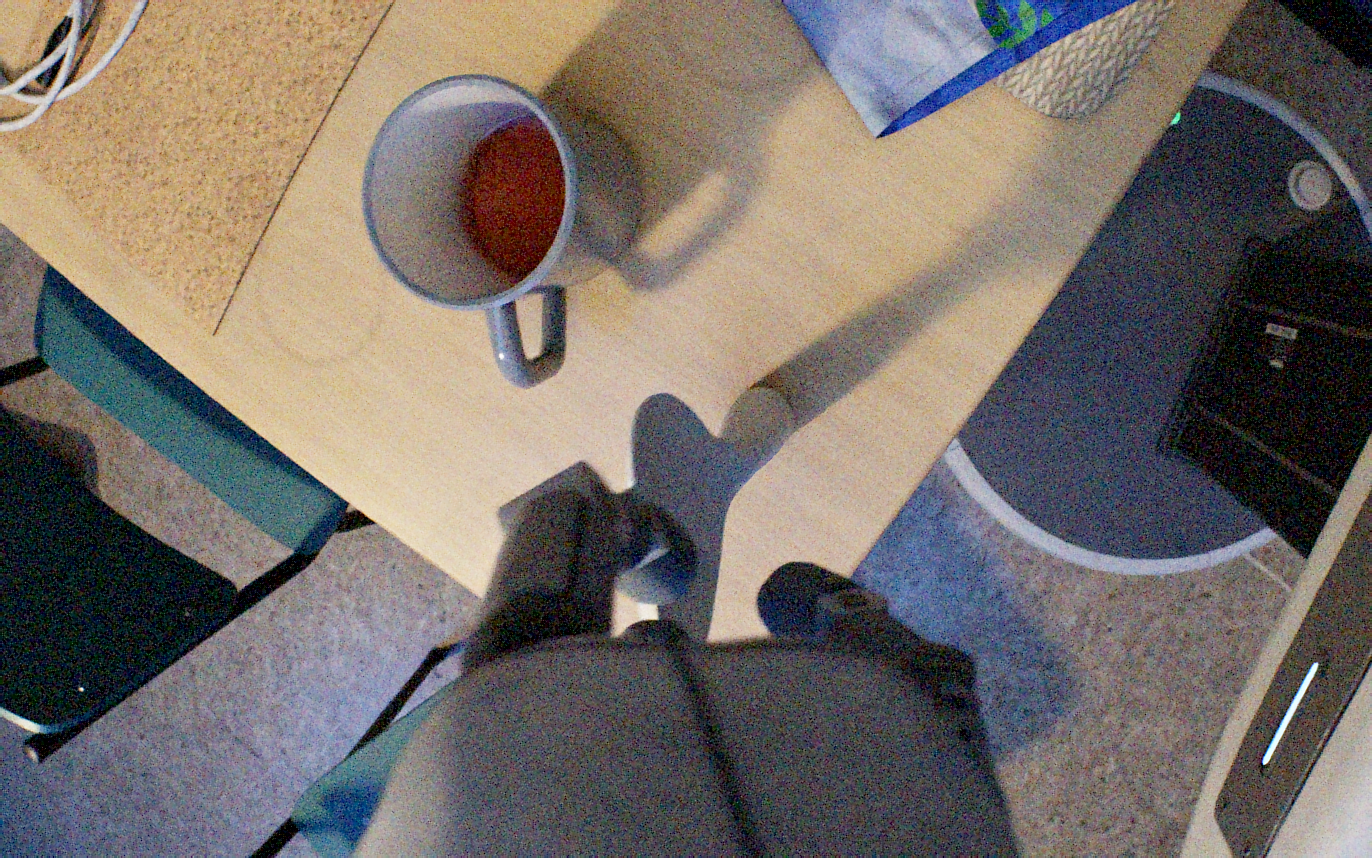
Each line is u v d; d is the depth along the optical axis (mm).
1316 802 173
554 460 419
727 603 417
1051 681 1153
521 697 77
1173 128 754
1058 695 1156
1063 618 1130
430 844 66
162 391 804
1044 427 848
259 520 803
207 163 419
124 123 425
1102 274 802
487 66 381
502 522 132
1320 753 178
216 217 425
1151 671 1120
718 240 379
